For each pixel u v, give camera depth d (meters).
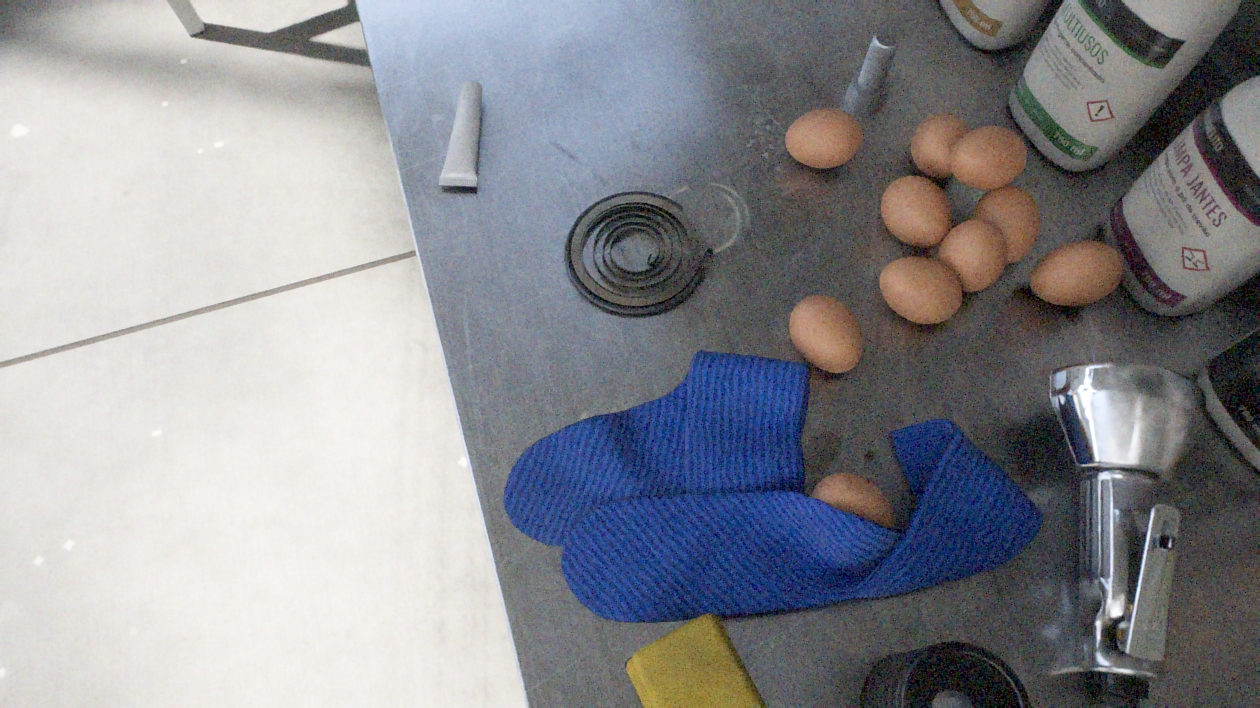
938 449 0.523
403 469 1.463
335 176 1.737
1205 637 0.477
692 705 0.418
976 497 0.490
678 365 0.557
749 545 0.495
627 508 0.505
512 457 0.532
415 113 0.654
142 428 1.507
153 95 1.842
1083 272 0.533
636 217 0.606
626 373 0.555
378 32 0.691
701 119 0.645
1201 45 0.502
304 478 1.461
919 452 0.522
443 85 0.665
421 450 1.478
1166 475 0.467
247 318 1.599
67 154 1.777
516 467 0.525
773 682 0.472
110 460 1.483
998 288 0.576
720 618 0.487
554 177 0.625
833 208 0.607
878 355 0.557
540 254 0.596
